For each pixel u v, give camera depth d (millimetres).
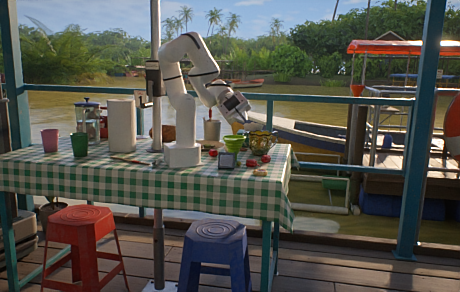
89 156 1629
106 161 1554
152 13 1634
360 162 4404
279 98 2407
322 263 2284
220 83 1529
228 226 1663
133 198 1439
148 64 1660
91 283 1660
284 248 2471
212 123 1929
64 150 1728
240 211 1372
